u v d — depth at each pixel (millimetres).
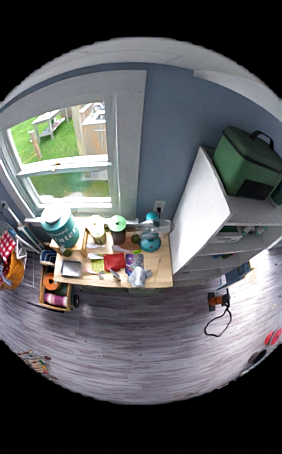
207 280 1619
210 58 99
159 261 1113
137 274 1030
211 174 554
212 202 558
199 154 652
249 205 545
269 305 1508
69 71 299
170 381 1004
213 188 546
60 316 1416
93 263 1081
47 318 1362
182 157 725
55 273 1006
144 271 1046
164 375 1076
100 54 144
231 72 138
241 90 162
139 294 1676
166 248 1184
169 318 1531
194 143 649
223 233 725
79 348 1221
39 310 1395
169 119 550
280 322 1249
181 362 1190
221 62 96
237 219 501
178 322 1503
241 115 467
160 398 752
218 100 433
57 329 1310
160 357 1244
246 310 1527
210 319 1508
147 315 1544
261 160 370
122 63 316
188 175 828
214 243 780
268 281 1738
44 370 737
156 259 1134
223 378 861
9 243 1050
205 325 1468
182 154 709
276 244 1958
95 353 1216
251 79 101
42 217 775
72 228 862
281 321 1253
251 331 1321
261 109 390
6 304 1281
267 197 531
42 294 1250
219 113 490
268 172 404
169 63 282
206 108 481
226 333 1374
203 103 463
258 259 1951
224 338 1335
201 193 660
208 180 584
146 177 845
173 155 717
